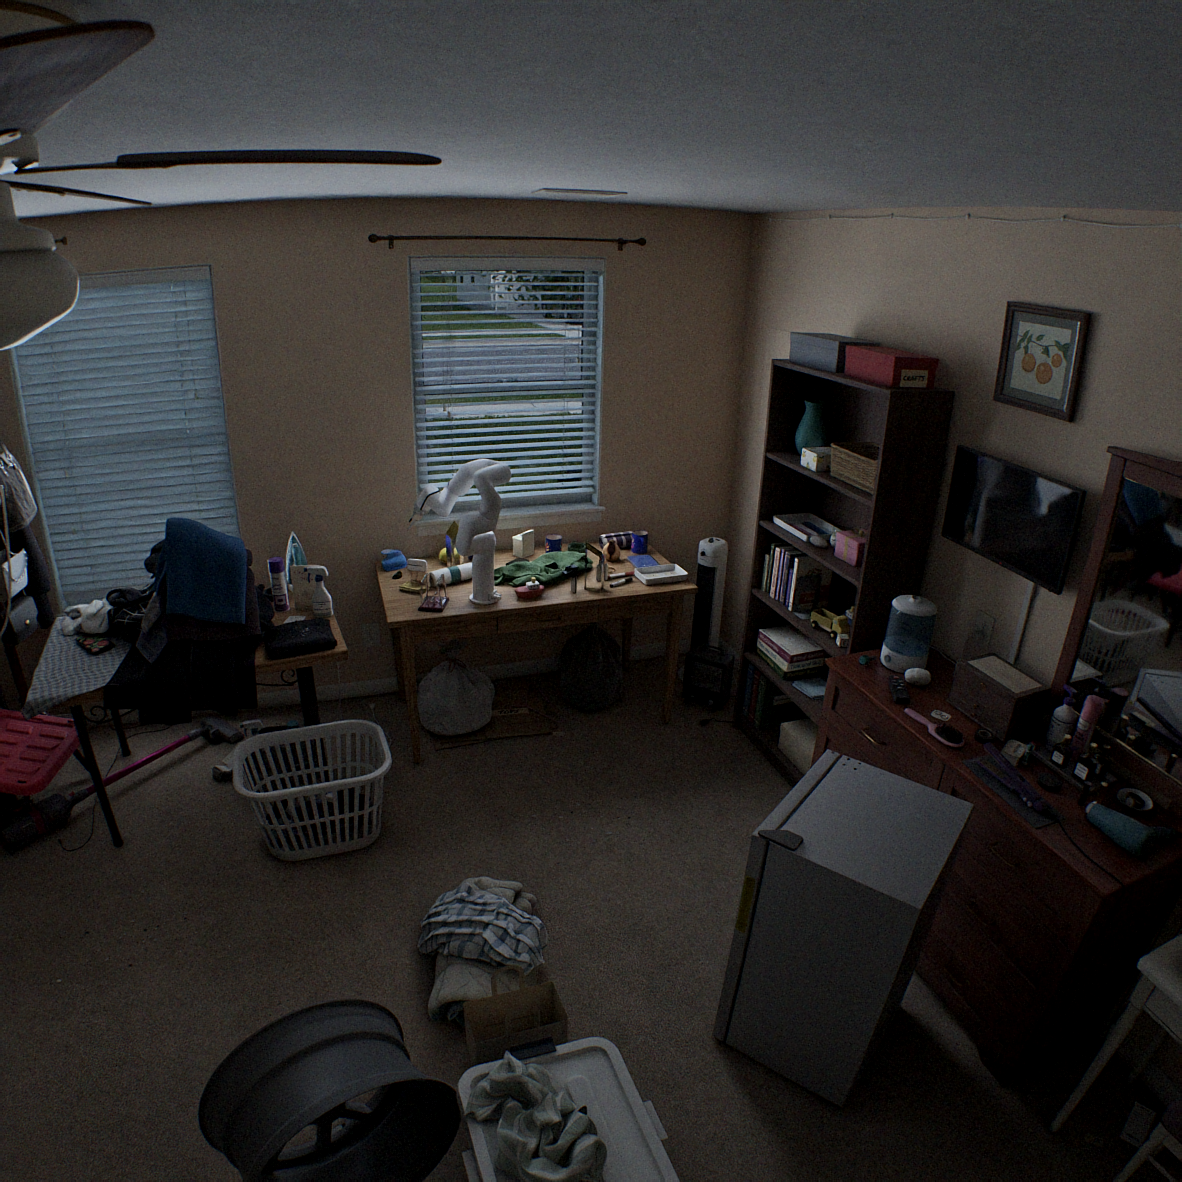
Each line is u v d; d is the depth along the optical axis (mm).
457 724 3693
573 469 3998
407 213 3278
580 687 3953
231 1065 1579
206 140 1477
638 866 2969
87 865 2797
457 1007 2242
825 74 946
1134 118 900
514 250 3479
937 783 2243
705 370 3987
